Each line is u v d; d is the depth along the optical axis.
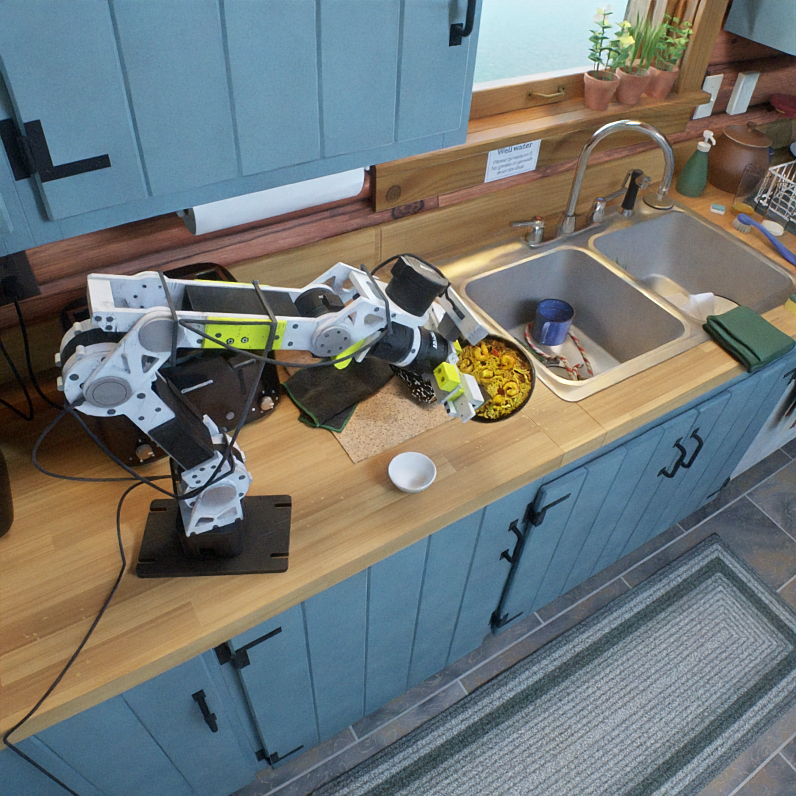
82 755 0.931
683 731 1.634
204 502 0.819
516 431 1.122
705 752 1.595
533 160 1.502
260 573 0.909
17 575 0.888
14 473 1.010
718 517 2.128
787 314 1.405
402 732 1.621
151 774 1.105
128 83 0.664
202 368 0.968
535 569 1.501
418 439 1.099
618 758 1.585
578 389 1.199
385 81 0.824
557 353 1.559
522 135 1.392
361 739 1.606
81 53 0.621
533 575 1.522
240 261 1.281
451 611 1.375
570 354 1.559
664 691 1.709
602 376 1.227
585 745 1.607
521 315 1.604
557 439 1.114
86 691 0.784
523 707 1.670
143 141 0.712
